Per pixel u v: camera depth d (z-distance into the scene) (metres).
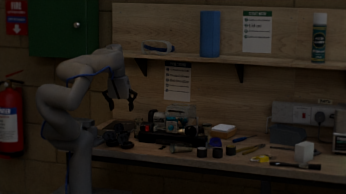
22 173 3.776
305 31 3.055
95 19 3.397
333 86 3.054
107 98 2.807
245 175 2.689
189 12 3.237
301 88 3.108
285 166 2.620
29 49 3.440
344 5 2.994
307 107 3.060
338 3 3.002
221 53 3.216
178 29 3.272
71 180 2.603
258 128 3.215
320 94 3.081
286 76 3.123
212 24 3.061
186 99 3.320
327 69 3.050
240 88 3.213
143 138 2.971
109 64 2.549
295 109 3.081
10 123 3.554
